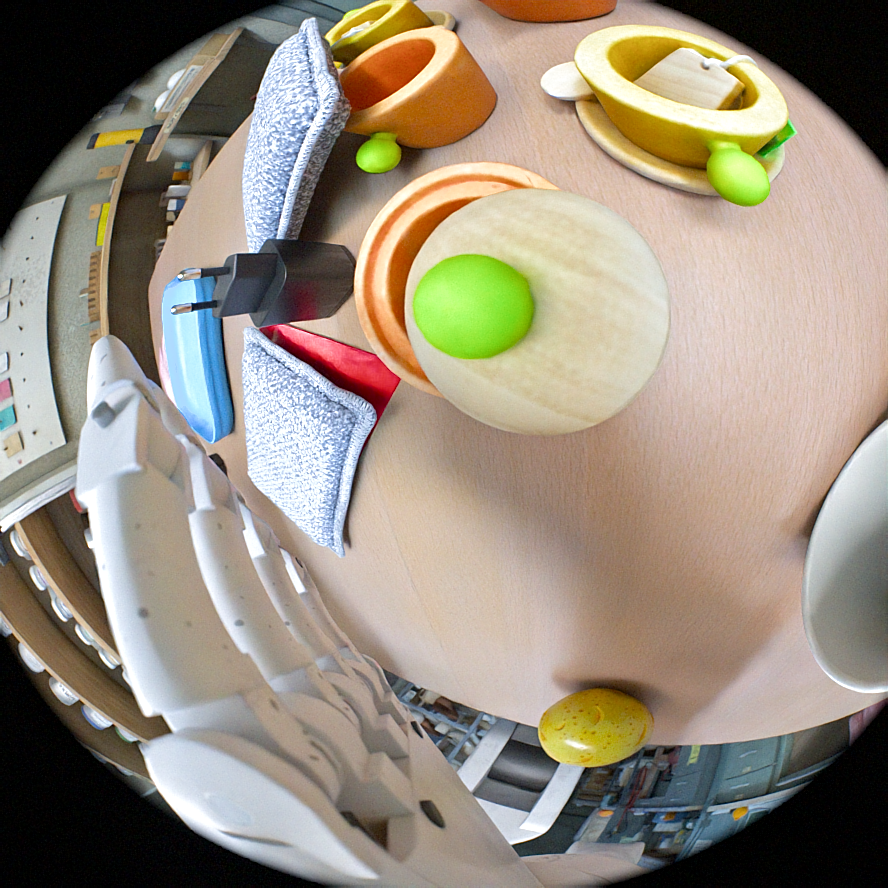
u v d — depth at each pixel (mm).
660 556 104
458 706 1721
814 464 62
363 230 109
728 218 52
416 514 159
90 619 229
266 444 163
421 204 56
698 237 60
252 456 181
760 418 70
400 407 136
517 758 302
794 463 67
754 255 53
